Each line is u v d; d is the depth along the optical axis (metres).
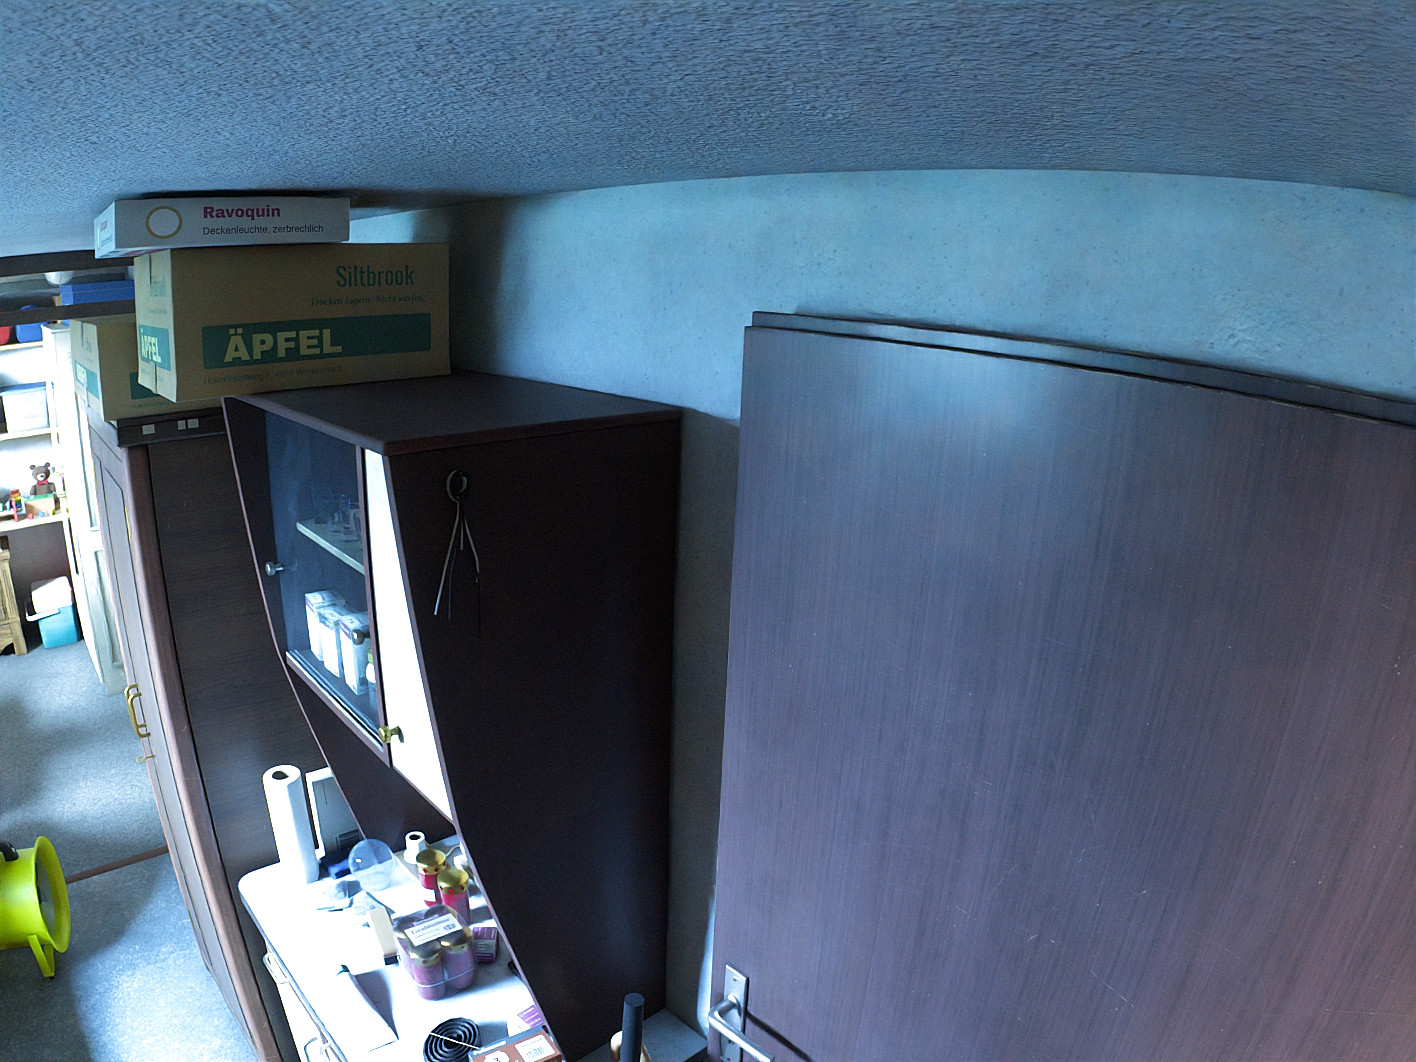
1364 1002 0.596
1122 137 0.566
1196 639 0.680
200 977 2.355
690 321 1.151
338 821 1.834
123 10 0.299
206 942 2.137
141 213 0.997
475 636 1.040
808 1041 1.130
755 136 0.729
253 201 1.098
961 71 0.446
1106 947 0.782
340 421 1.011
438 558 0.979
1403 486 0.539
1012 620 0.806
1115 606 0.729
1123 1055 0.780
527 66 0.482
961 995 0.924
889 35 0.390
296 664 1.544
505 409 1.118
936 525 0.848
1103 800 0.765
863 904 1.009
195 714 1.630
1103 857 0.773
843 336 0.886
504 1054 1.236
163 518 1.504
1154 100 0.445
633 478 1.154
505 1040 1.264
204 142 0.671
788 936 1.117
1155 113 0.476
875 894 0.992
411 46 0.423
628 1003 1.179
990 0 0.321
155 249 1.095
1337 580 0.587
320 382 1.310
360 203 1.419
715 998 1.266
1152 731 0.721
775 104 0.584
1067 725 0.781
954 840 0.898
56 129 0.519
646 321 1.212
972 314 0.861
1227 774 0.675
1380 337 0.590
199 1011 2.222
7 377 4.337
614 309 1.257
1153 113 0.477
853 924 1.027
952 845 0.901
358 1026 1.376
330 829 1.825
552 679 1.140
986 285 0.843
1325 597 0.596
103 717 3.792
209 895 1.730
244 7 0.325
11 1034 1.942
